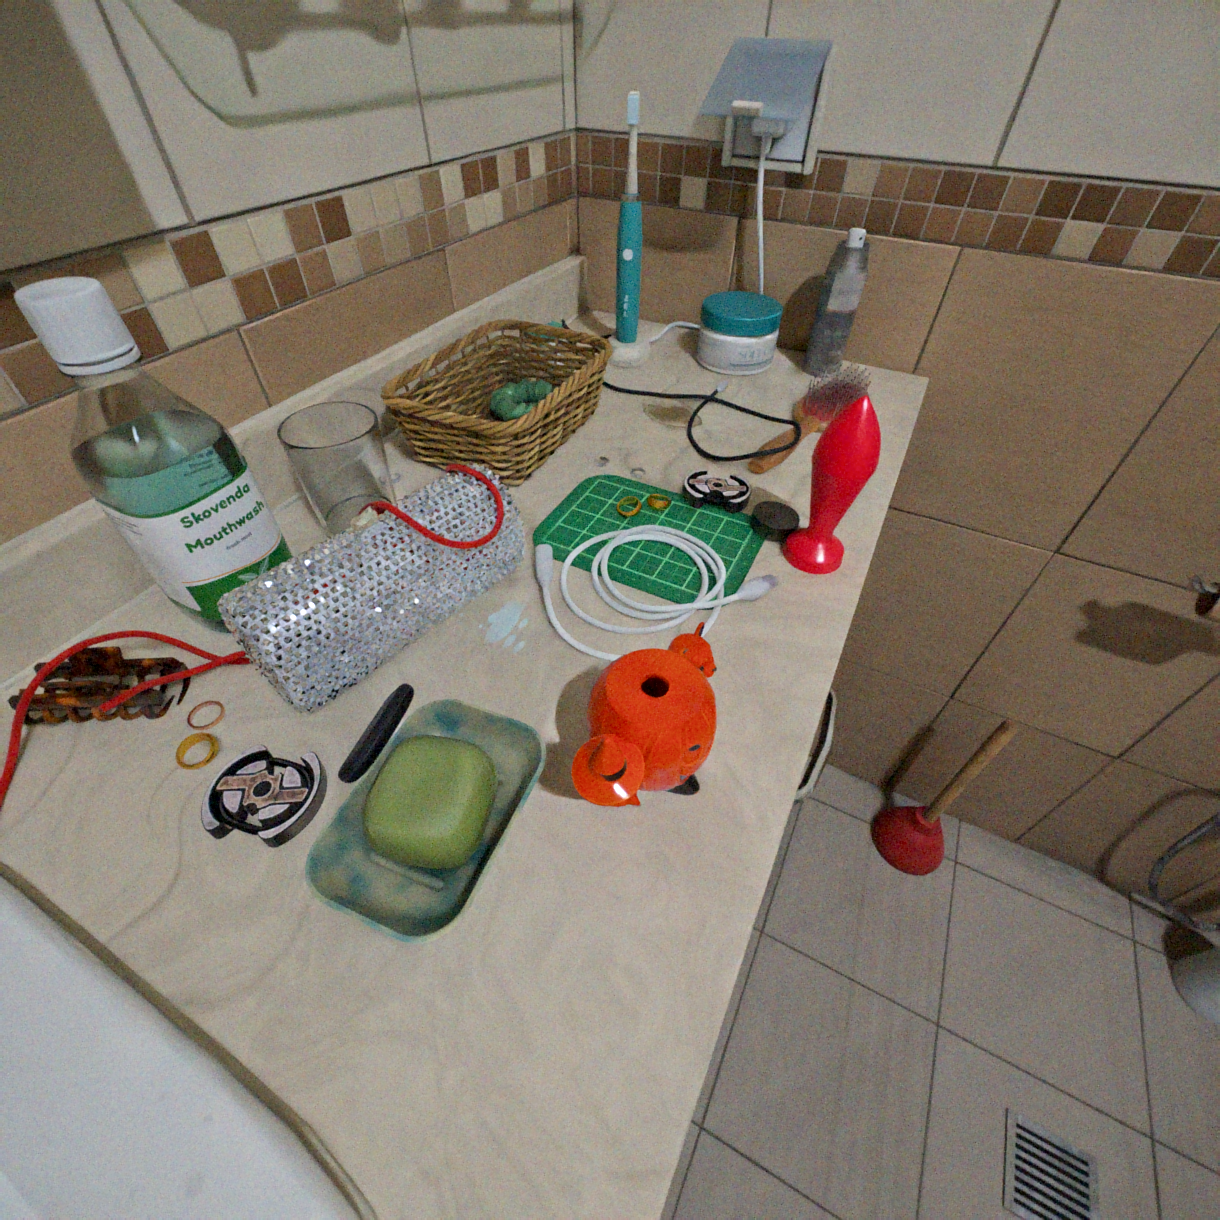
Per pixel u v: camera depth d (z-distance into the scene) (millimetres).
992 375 700
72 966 257
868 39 572
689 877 308
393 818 280
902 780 1230
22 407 362
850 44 580
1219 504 677
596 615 439
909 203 637
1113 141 541
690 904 299
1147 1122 896
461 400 625
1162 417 651
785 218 697
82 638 416
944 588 906
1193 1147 877
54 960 259
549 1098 245
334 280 518
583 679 397
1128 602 793
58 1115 223
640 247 669
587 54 686
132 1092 228
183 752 352
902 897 1119
